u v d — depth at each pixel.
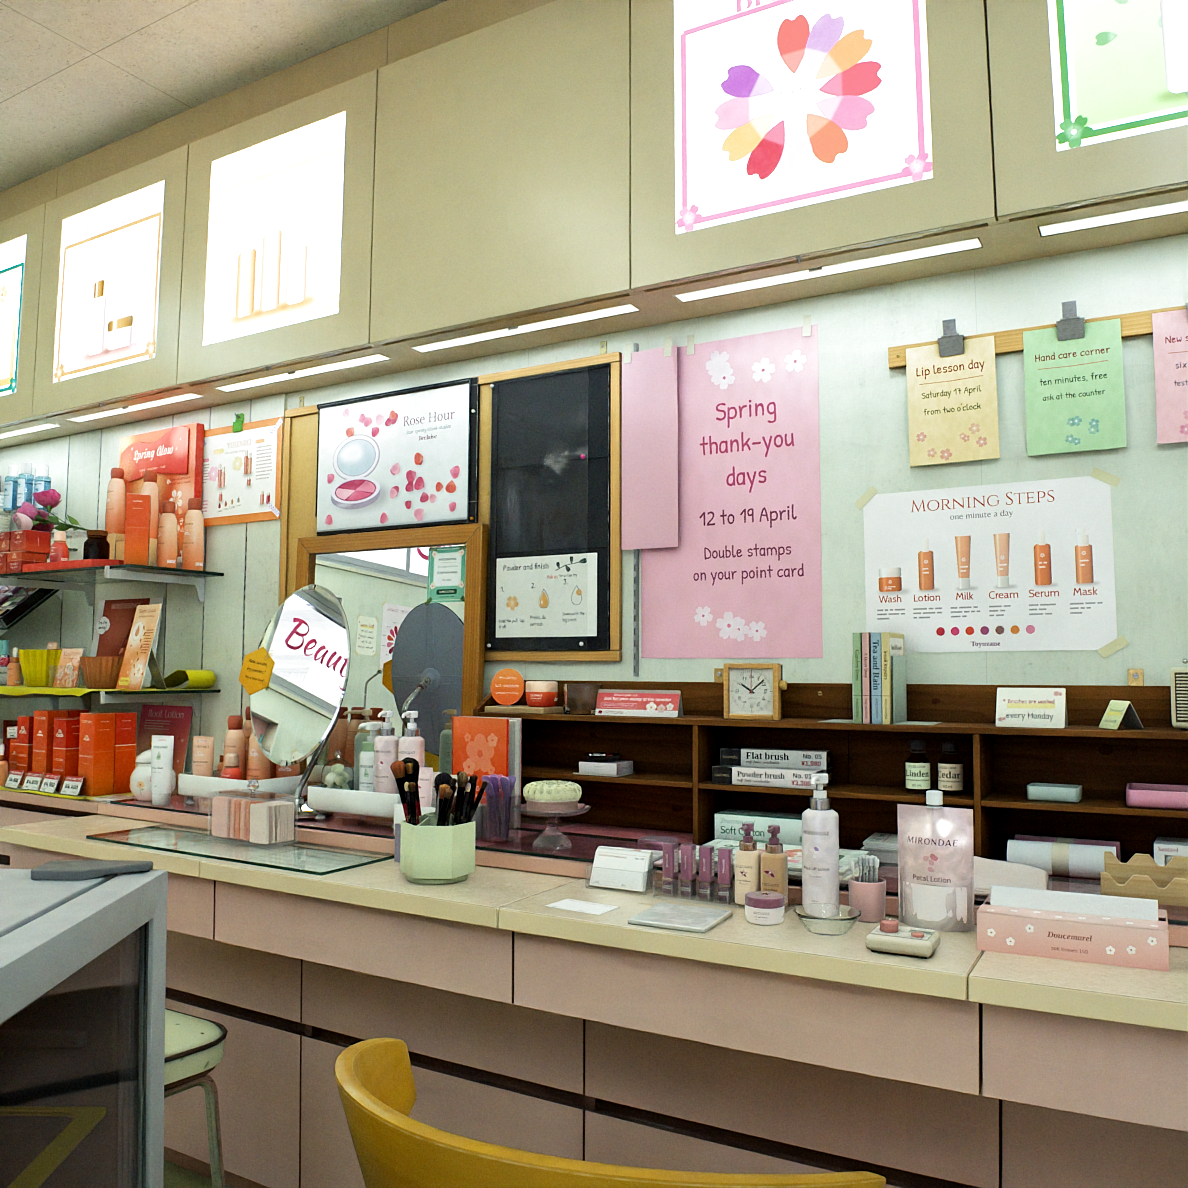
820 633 1.818
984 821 1.552
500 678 2.038
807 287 1.819
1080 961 1.140
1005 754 1.630
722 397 1.945
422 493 2.276
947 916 1.278
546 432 2.123
